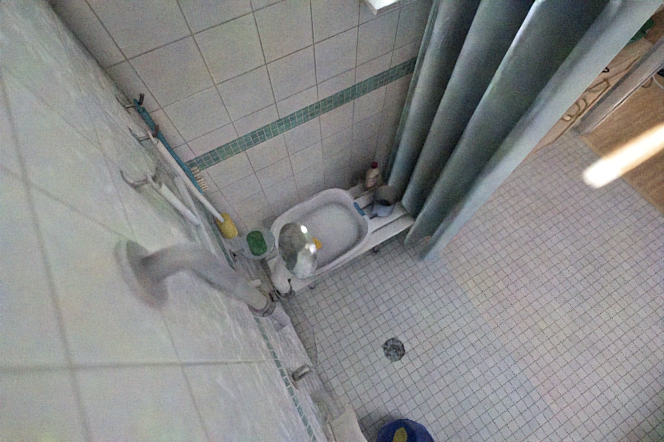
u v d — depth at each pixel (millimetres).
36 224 240
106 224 345
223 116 997
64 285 234
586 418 1746
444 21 919
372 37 1048
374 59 1136
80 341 221
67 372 197
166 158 744
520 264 2079
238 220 1559
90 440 188
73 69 511
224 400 400
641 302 1977
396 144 1689
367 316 1964
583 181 2306
